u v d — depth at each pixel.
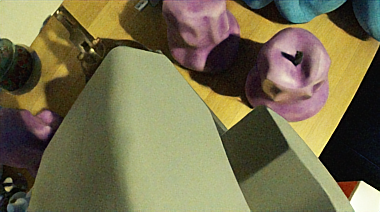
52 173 0.083
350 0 0.392
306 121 0.370
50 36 0.473
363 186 0.391
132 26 0.445
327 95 0.357
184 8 0.306
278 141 0.105
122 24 0.449
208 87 0.403
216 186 0.058
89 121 0.069
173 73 0.087
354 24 0.383
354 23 0.384
